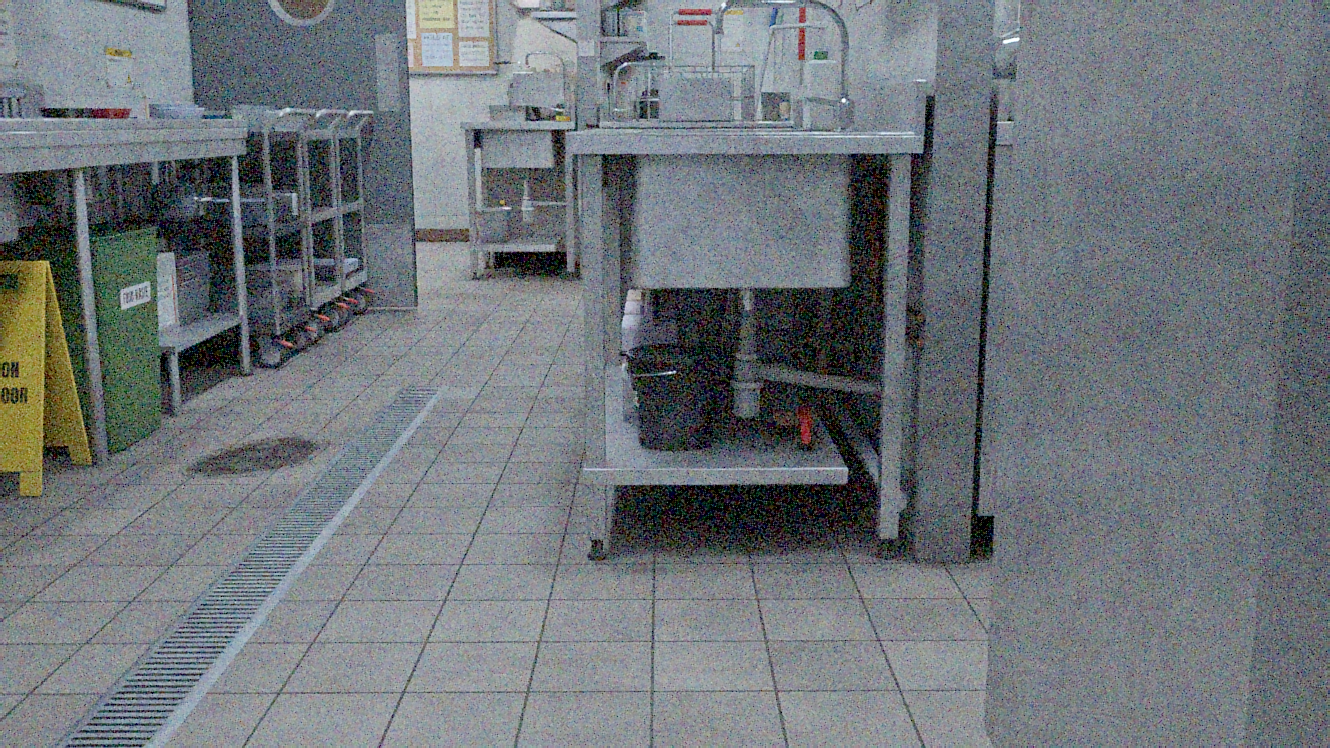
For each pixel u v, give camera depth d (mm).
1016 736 1481
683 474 2612
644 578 2549
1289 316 762
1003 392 1545
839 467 2618
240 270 4509
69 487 3190
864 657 2173
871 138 2469
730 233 2553
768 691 2044
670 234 2553
